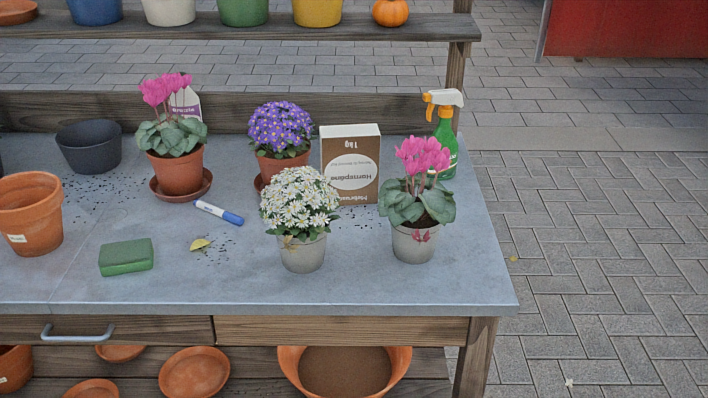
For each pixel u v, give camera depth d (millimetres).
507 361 2034
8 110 1545
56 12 1361
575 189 2972
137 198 1324
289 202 1007
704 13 4164
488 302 1055
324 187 1110
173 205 1302
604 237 2632
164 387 1597
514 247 2565
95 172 1399
